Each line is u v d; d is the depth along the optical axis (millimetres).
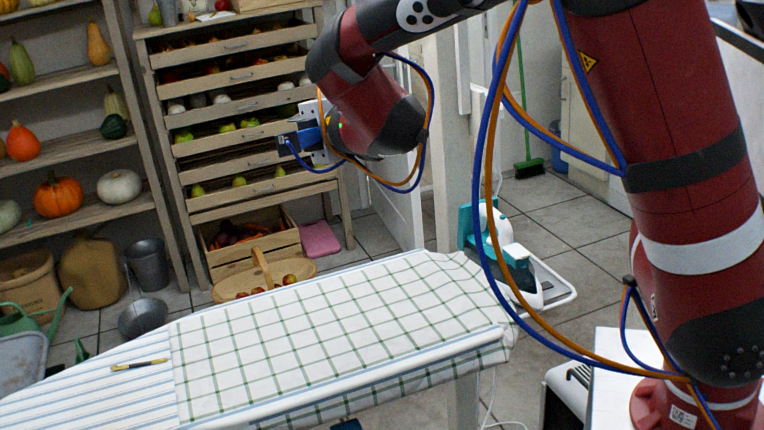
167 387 1022
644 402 867
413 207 2714
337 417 995
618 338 1019
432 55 1265
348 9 720
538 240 3035
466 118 1333
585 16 416
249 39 2526
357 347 1070
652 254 499
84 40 2699
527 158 3660
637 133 437
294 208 3441
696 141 418
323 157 976
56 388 1042
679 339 528
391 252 3095
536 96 3706
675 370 739
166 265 3009
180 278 2911
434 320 1116
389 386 1010
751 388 731
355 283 1257
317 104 944
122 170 2827
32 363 1651
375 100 777
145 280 2952
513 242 1238
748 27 591
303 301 1218
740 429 745
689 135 418
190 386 1017
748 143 600
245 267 3015
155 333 1171
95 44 2537
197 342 1129
